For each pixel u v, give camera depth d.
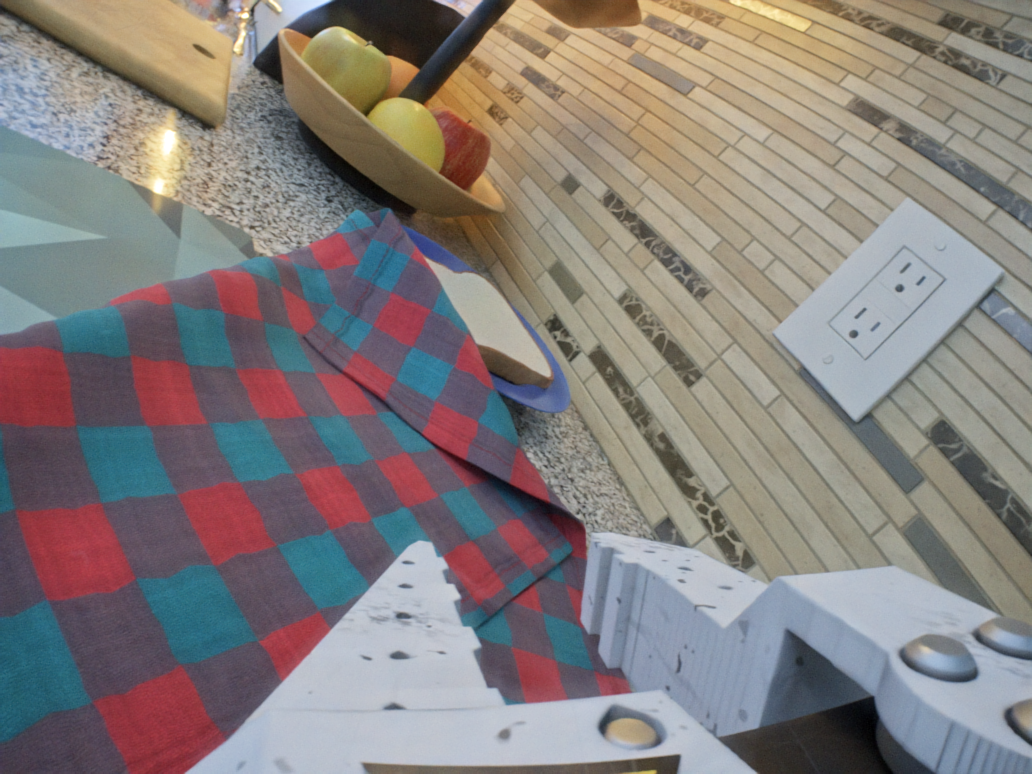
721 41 0.470
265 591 0.139
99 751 0.082
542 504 0.288
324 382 0.230
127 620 0.105
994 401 0.265
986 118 0.302
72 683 0.087
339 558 0.166
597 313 0.465
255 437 0.176
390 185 0.431
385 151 0.396
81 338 0.137
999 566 0.240
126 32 0.299
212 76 0.356
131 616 0.107
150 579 0.116
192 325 0.179
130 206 0.212
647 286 0.442
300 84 0.391
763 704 0.052
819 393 0.334
